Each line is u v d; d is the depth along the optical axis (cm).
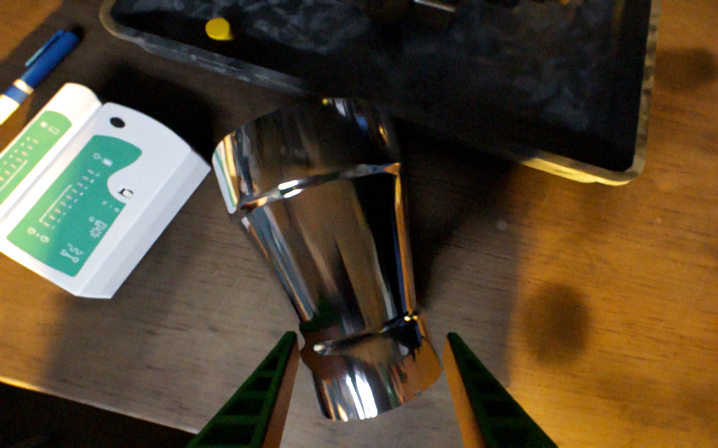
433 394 19.2
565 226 22.1
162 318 19.5
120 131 19.3
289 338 14.3
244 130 12.6
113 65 23.5
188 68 23.7
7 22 24.0
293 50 24.4
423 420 18.8
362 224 13.0
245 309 19.9
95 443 99.5
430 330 15.3
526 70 24.8
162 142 19.2
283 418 12.4
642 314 20.9
